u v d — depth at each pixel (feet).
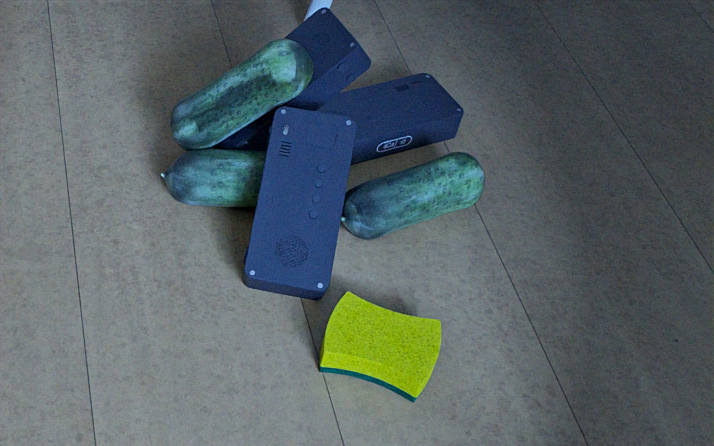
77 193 3.076
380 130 3.084
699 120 3.252
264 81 2.802
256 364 2.640
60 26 3.652
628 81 3.391
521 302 2.757
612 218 2.962
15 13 3.713
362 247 2.904
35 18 3.689
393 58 3.490
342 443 2.476
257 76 2.811
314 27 2.973
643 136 3.202
